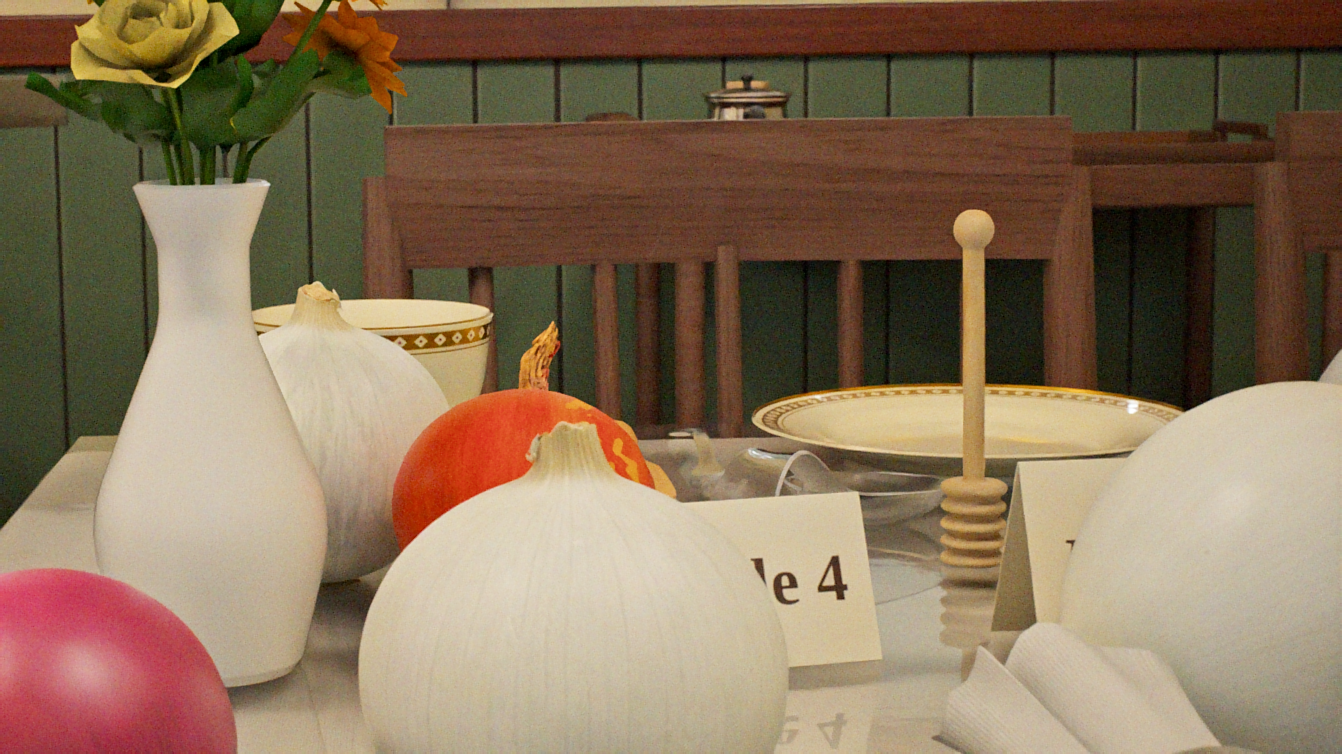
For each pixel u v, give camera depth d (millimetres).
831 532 631
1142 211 2801
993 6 2748
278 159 2756
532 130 1260
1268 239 1277
